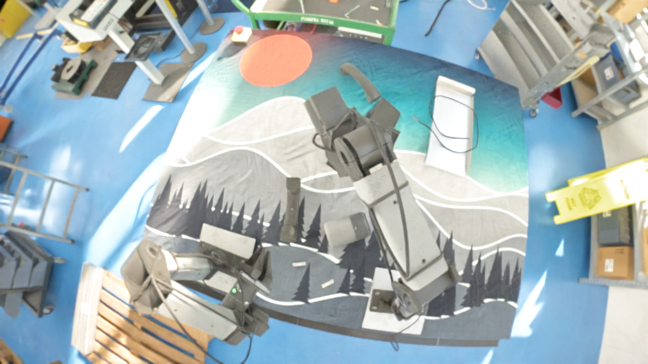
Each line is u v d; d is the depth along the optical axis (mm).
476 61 1908
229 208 786
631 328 1020
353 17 964
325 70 917
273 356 1343
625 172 914
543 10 1211
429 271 302
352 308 706
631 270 999
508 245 740
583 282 1329
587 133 1739
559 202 1459
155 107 1816
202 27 2042
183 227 770
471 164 817
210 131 858
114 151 1721
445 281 317
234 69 931
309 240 760
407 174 809
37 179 1674
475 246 744
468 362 1294
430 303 703
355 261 743
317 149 833
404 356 1333
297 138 844
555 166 1645
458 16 2081
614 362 1042
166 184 809
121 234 1537
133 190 1627
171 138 1731
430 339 674
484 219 767
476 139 842
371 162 309
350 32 1347
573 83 1745
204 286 724
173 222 774
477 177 805
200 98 899
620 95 1314
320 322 698
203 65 1912
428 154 825
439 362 1308
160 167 1671
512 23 1301
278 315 704
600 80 1409
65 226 1421
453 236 755
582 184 1237
